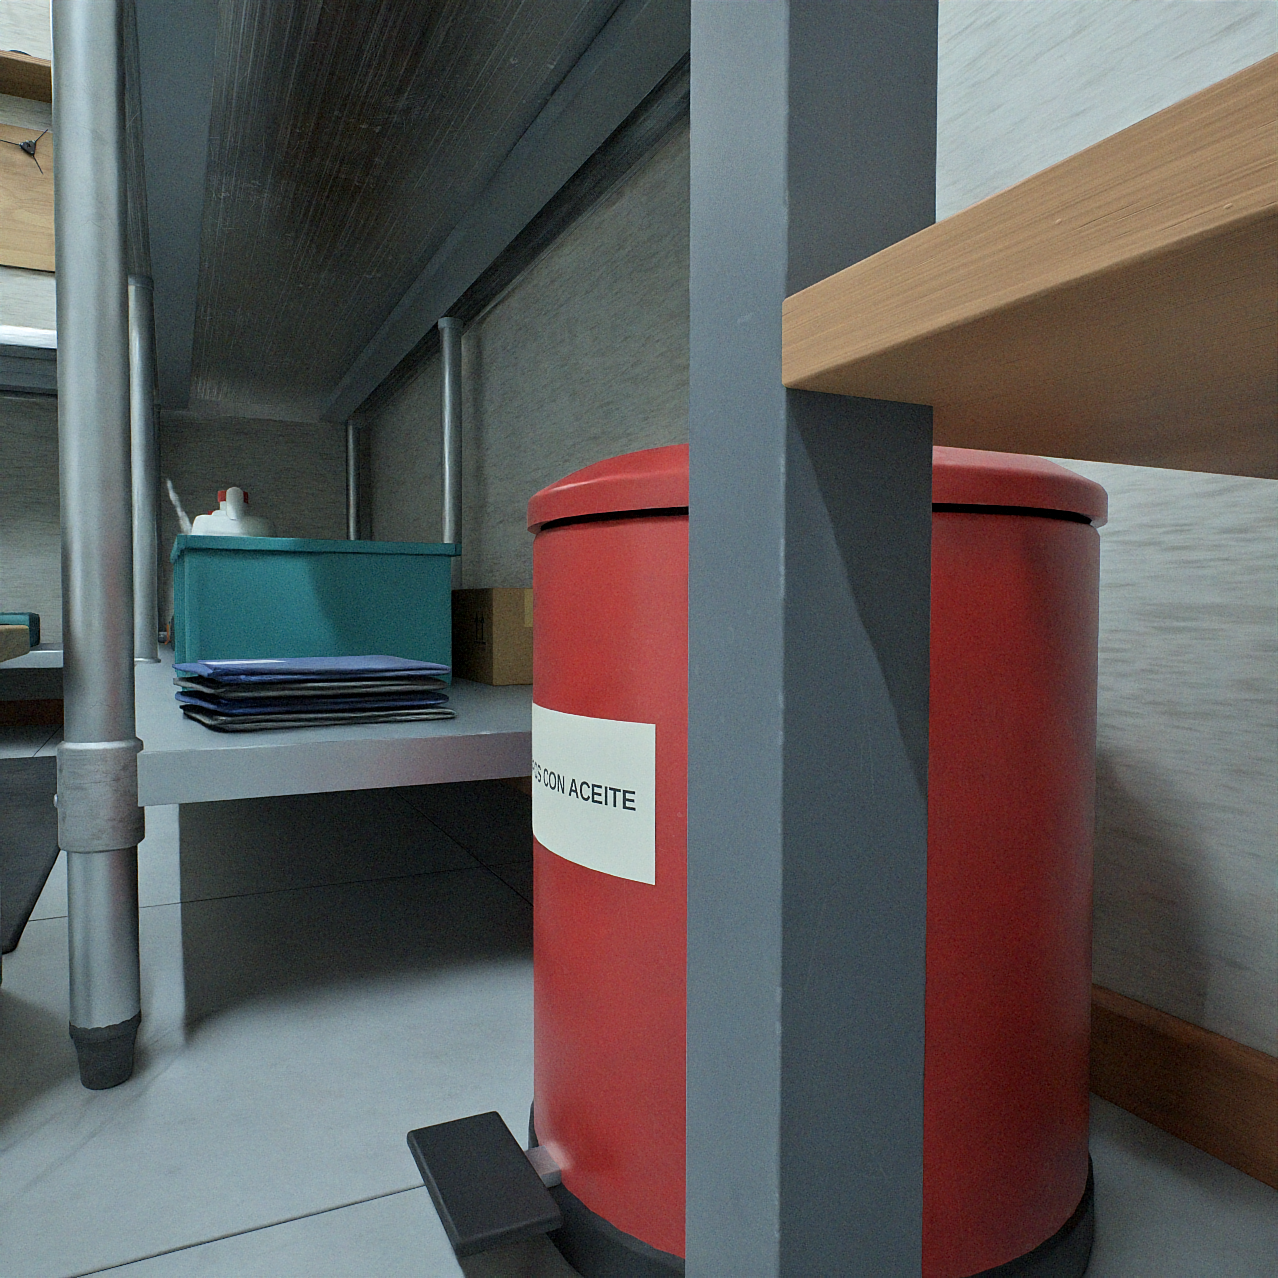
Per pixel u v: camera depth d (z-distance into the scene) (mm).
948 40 741
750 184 202
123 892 623
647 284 1212
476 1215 427
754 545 203
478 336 1876
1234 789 549
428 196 1356
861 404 201
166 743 669
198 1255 466
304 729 747
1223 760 555
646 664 416
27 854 1198
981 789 398
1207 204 114
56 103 597
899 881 210
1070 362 172
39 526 2544
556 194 1349
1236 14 542
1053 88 654
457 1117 592
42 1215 496
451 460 1820
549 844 475
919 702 211
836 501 199
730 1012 214
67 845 608
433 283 1625
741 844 209
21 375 2388
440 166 1264
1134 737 606
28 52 2498
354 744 688
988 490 390
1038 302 139
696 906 228
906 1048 212
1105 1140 568
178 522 2689
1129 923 611
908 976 212
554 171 1207
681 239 1130
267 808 1499
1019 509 495
